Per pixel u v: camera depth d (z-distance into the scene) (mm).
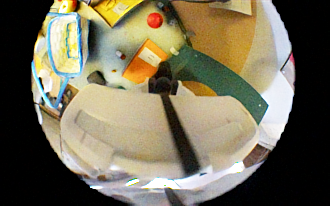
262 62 90
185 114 52
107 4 126
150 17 232
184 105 60
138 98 61
